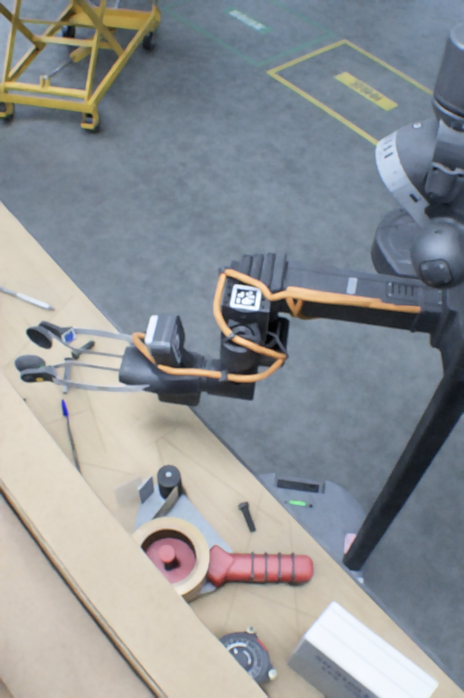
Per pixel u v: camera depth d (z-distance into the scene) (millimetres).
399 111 2655
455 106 425
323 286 777
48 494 697
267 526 899
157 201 2297
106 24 2779
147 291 2076
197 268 2134
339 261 2173
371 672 629
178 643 616
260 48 2880
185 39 2906
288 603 842
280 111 2612
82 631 802
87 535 673
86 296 1105
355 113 2629
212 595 844
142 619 630
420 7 3210
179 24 2985
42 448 720
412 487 1072
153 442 963
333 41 2946
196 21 3005
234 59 2819
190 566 848
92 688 763
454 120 433
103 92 2451
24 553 855
